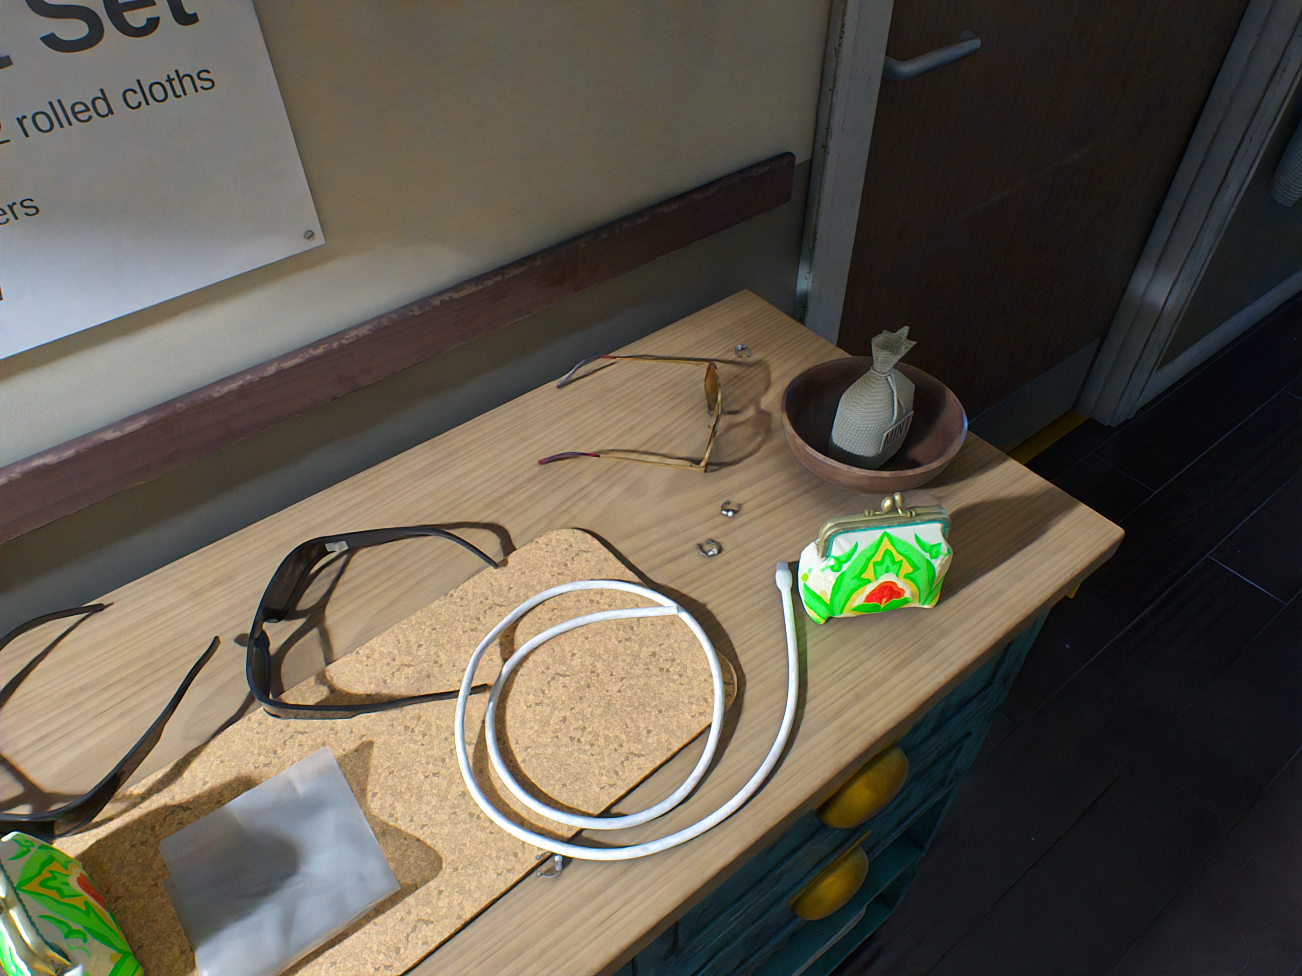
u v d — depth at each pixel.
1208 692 1.536
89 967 0.419
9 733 0.565
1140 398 1.985
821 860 0.745
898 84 1.016
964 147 1.170
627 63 0.684
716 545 0.658
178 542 0.677
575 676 0.580
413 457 0.735
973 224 1.297
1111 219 1.586
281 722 0.561
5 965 0.419
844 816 0.636
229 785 0.532
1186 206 1.664
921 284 1.301
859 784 0.637
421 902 0.483
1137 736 1.481
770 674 0.583
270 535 0.678
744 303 0.880
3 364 0.532
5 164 0.473
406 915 0.478
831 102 0.827
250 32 0.509
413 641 0.602
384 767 0.538
